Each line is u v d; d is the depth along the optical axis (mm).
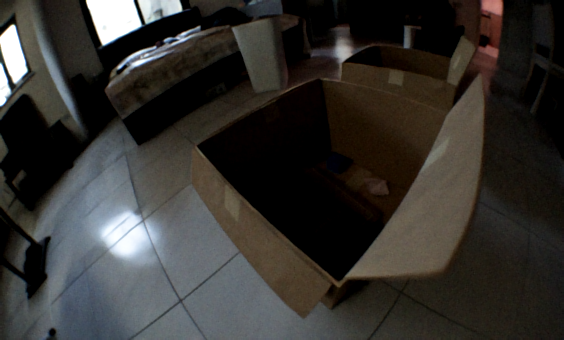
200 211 652
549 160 368
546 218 246
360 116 537
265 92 1335
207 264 499
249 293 424
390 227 177
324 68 1541
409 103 391
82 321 318
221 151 451
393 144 497
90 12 1410
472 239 365
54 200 967
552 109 547
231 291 433
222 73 1672
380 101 454
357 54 676
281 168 642
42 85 1021
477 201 73
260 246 247
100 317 350
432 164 203
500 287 229
